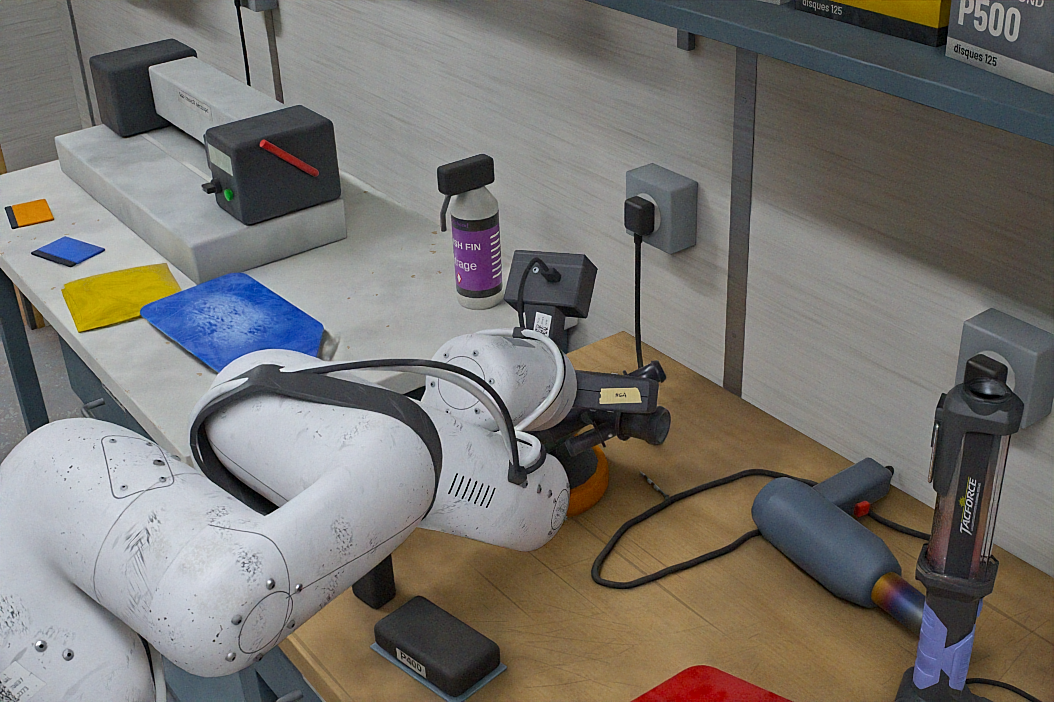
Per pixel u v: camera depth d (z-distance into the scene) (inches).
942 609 41.79
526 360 39.24
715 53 57.63
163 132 92.16
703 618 50.25
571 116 67.96
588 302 42.99
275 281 77.00
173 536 25.09
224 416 29.16
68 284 76.52
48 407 133.55
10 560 26.21
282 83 95.81
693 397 64.13
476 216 69.99
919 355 53.66
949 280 51.06
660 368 49.07
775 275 59.23
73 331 72.57
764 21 42.67
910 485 56.55
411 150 83.17
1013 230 47.80
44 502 26.16
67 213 87.21
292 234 79.17
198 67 89.44
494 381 37.81
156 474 26.23
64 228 85.06
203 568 24.59
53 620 26.63
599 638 49.52
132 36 119.39
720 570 52.69
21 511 26.26
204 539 24.97
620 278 69.17
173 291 74.90
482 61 73.09
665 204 60.98
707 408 63.22
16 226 85.29
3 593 26.12
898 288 53.40
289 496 28.42
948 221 50.14
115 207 85.32
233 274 75.98
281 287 76.29
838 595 50.06
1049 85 35.61
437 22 75.60
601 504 56.86
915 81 37.40
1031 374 46.93
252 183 76.17
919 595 47.84
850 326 56.39
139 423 66.37
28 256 81.50
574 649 49.05
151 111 91.79
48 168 94.66
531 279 42.87
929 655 42.94
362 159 89.22
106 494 25.81
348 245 80.95
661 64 60.82
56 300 76.00
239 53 100.49
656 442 47.69
